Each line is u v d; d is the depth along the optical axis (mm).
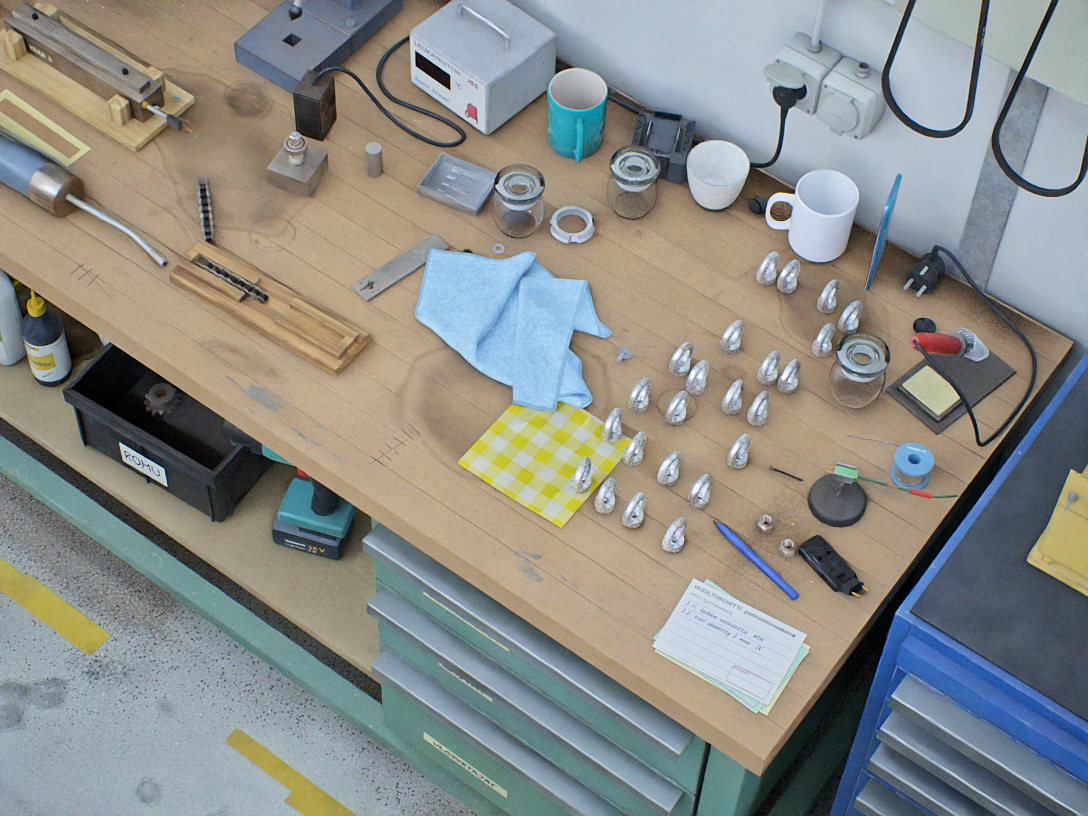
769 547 2465
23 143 2783
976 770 2331
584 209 2753
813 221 2660
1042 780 2242
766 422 2573
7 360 3424
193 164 2797
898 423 2578
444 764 2994
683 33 2764
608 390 2594
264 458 3294
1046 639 2263
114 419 3209
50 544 3472
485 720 2784
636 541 2464
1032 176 2539
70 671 3333
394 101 2873
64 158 2795
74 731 3270
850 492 2493
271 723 3289
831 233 2672
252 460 3257
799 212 2670
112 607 3405
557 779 2736
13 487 3537
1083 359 2498
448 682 2790
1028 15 2314
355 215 2752
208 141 2822
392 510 2479
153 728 3278
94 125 2827
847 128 2588
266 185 2778
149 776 3229
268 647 3166
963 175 2611
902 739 2351
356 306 2661
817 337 2606
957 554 2324
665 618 2403
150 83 2810
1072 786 2239
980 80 2489
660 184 2802
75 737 3264
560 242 2735
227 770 3239
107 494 3535
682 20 2748
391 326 2644
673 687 2350
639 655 2373
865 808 2503
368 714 3105
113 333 2644
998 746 2265
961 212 2657
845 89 2559
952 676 2262
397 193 2777
